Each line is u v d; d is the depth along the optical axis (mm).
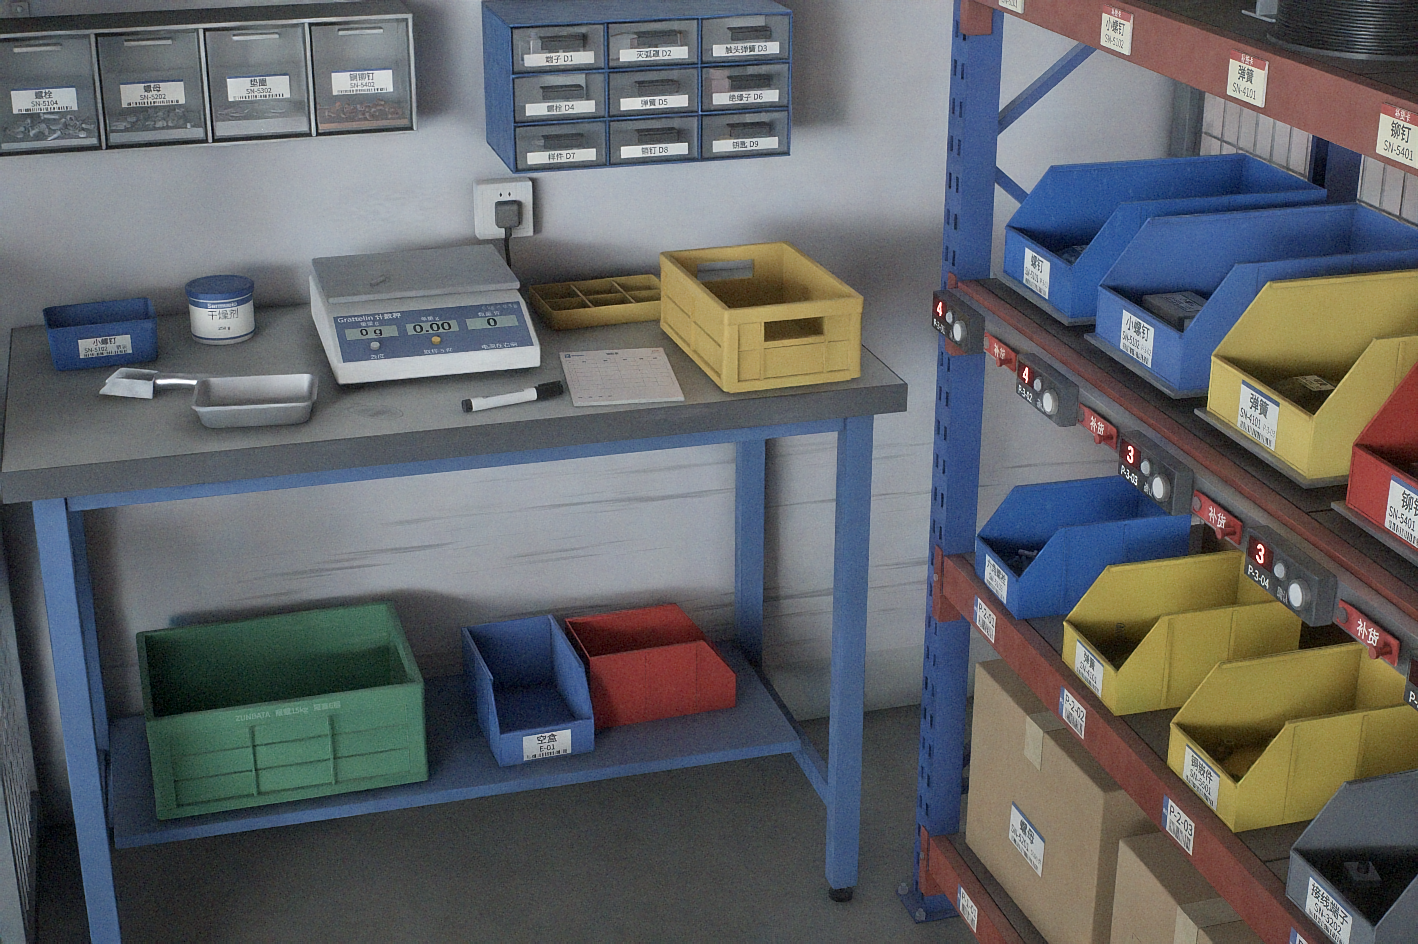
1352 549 1915
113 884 2770
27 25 2799
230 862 3225
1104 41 2239
